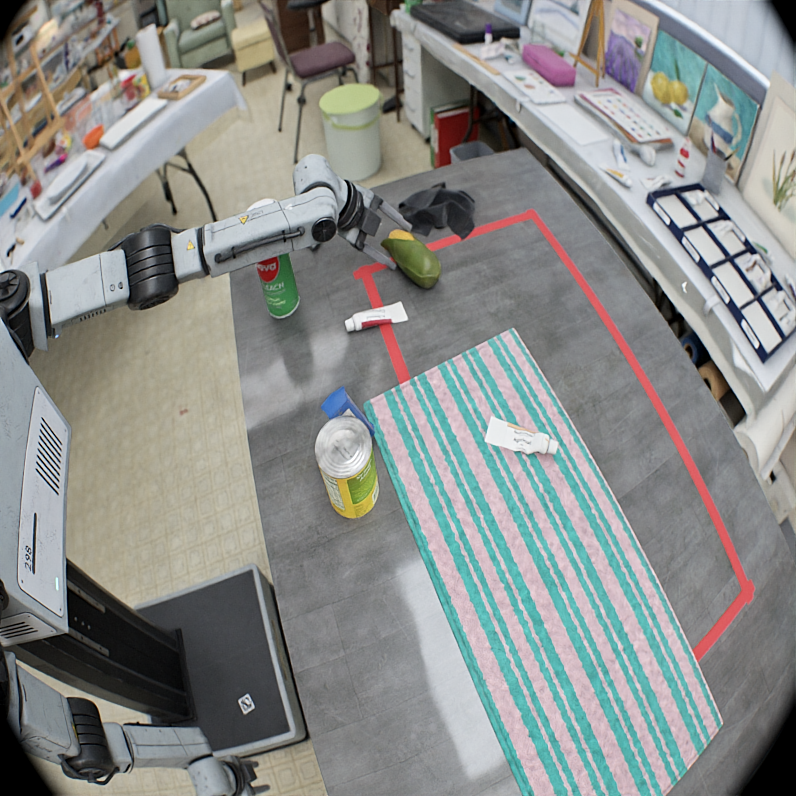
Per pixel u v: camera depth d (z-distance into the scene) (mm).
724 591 492
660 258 887
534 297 820
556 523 589
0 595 254
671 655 461
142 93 1727
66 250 1296
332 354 776
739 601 476
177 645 933
